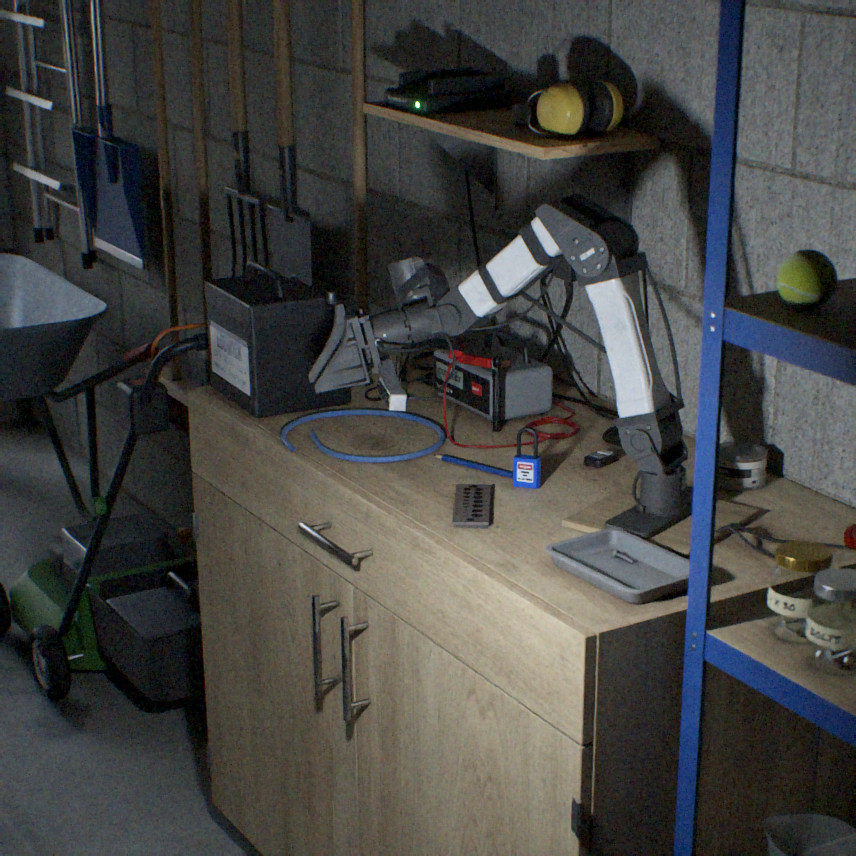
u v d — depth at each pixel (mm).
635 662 2155
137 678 3659
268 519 2835
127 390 3168
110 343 5015
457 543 2369
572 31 2851
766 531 2417
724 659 2091
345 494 2575
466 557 2327
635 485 2440
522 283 2434
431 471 2638
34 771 3600
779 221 2519
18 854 3307
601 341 2960
